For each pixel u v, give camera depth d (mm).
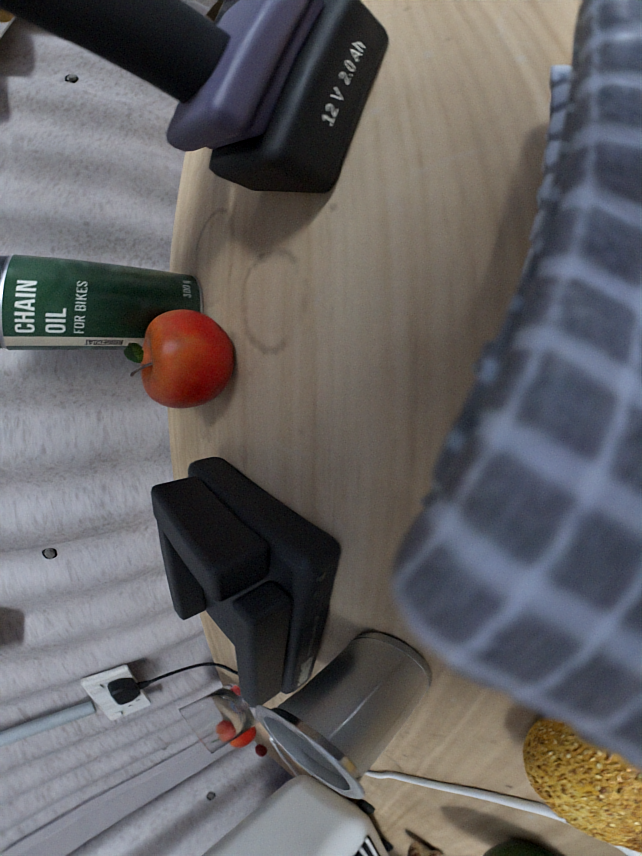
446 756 65
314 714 61
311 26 74
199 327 150
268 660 100
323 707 65
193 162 248
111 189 234
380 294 111
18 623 132
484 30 62
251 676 96
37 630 142
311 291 136
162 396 147
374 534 113
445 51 77
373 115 107
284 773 205
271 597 103
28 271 119
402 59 92
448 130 85
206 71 73
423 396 100
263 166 104
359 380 119
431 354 98
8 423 173
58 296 133
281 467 154
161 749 191
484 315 84
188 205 247
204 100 75
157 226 269
